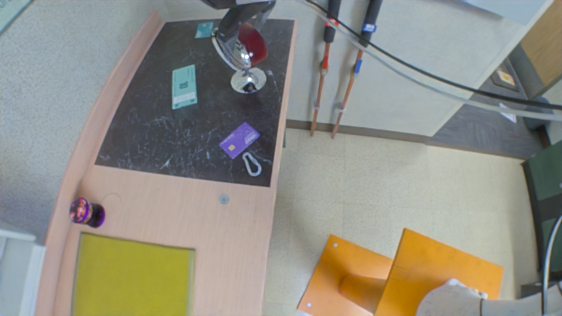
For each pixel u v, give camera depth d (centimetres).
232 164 53.7
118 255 44.4
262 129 57.3
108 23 53.0
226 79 63.7
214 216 49.2
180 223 48.4
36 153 37.7
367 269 125.1
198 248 46.4
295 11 81.6
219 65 66.0
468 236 131.6
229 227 48.3
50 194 42.2
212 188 51.6
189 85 62.9
